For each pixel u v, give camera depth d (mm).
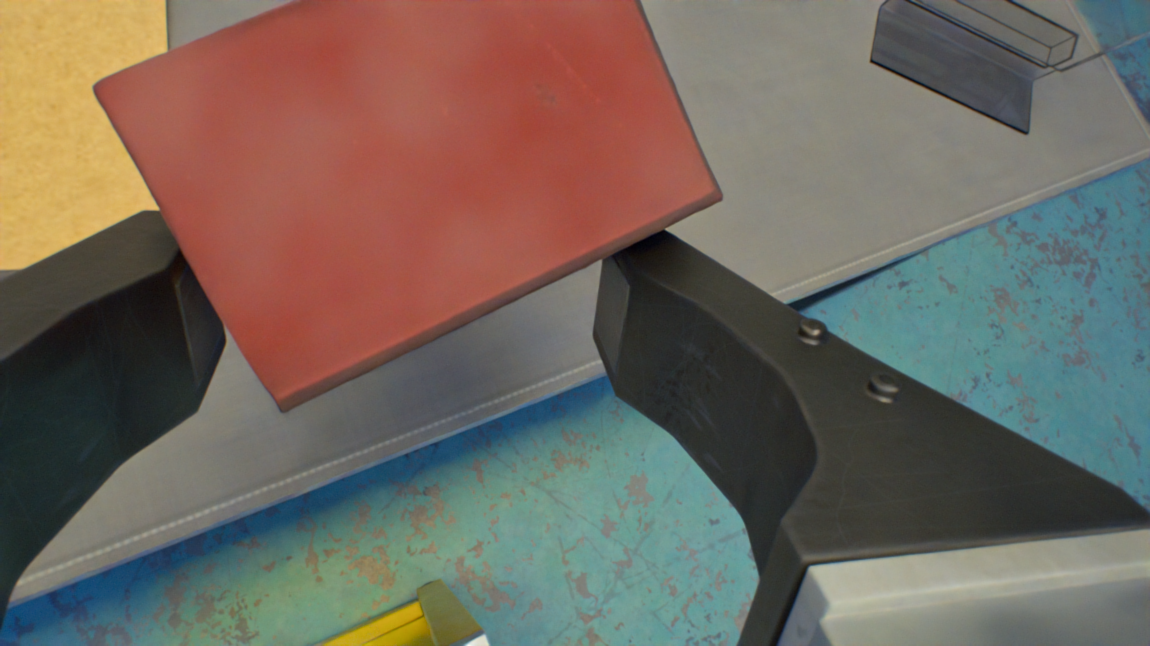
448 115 100
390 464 950
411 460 958
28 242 250
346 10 96
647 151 108
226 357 260
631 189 108
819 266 342
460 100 100
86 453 90
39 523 83
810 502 70
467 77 100
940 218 371
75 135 264
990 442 81
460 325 103
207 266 93
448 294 102
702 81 354
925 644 60
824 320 1199
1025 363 1291
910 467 76
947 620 62
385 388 272
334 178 97
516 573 954
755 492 97
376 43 97
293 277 96
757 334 98
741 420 99
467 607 927
